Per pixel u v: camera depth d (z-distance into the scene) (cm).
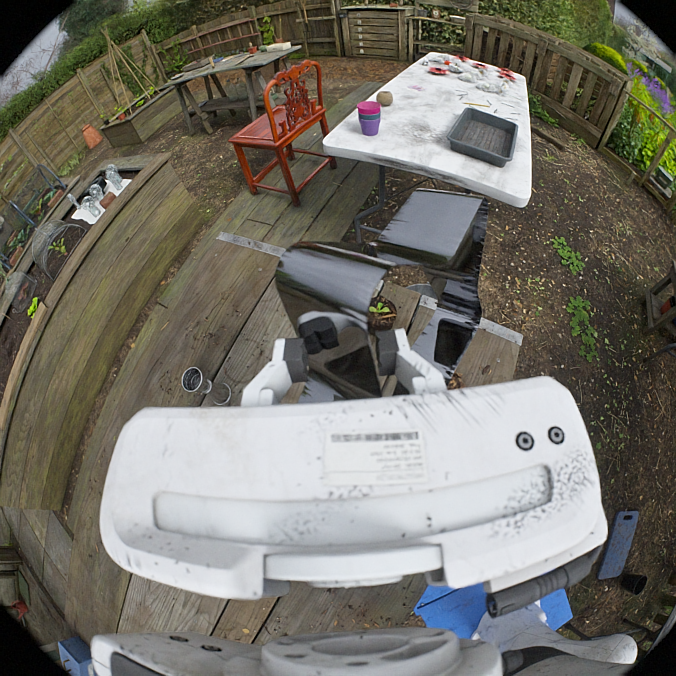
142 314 161.5
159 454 9.5
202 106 227.9
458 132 89.8
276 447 9.8
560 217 164.8
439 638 5.5
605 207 169.0
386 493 8.5
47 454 105.0
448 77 119.9
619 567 75.7
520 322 138.3
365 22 257.8
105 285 128.9
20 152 218.1
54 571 91.0
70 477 122.8
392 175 186.8
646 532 80.7
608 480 100.7
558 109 205.9
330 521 8.2
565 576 6.1
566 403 9.9
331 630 35.4
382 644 6.7
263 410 11.0
